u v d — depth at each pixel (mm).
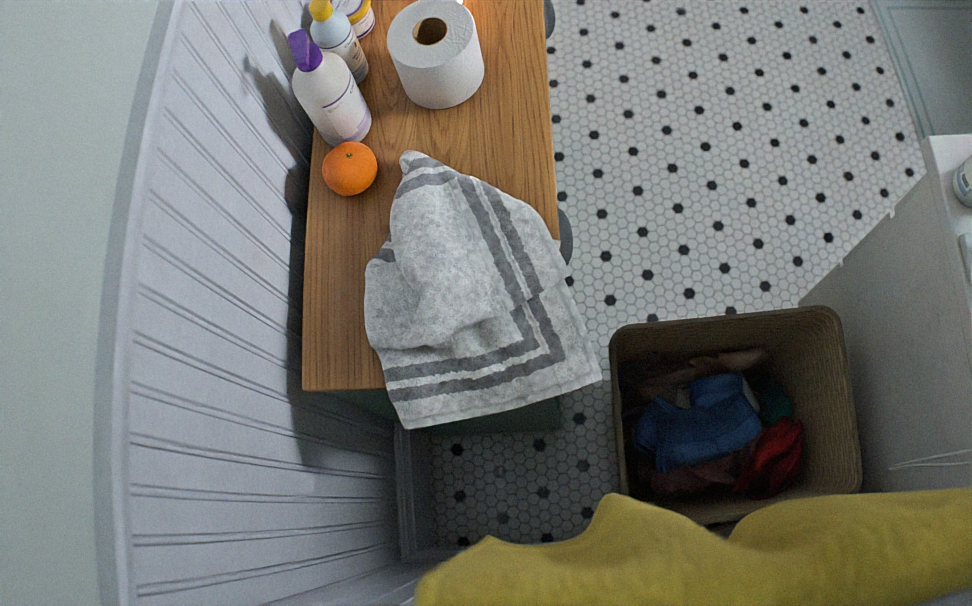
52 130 399
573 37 1920
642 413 1326
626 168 1780
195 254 612
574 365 809
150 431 491
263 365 748
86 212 441
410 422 779
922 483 929
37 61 377
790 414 1310
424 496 1431
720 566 311
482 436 1549
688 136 1812
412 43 850
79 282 426
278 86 855
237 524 615
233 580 583
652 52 1903
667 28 1932
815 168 1781
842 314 1263
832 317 1116
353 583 883
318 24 828
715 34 1926
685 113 1835
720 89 1862
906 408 994
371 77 949
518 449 1539
